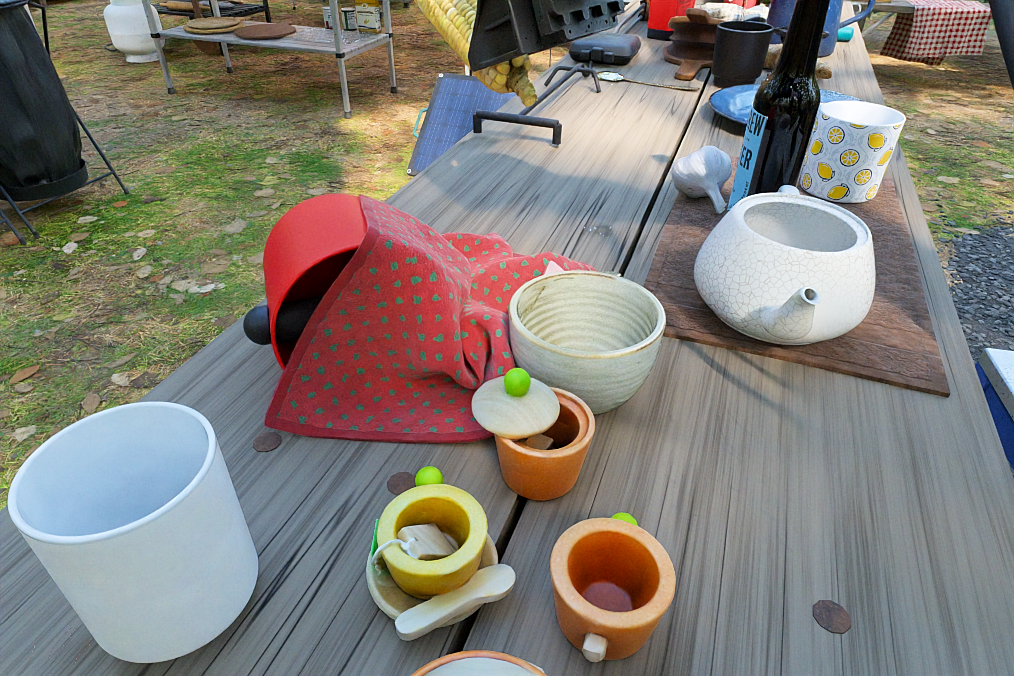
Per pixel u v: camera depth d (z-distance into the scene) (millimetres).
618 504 371
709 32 1144
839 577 334
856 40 1350
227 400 440
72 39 4739
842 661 299
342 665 296
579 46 1171
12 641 304
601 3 434
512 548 347
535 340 385
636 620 272
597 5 433
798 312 416
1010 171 2817
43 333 1813
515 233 640
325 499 372
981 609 320
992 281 2071
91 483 294
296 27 3642
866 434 418
